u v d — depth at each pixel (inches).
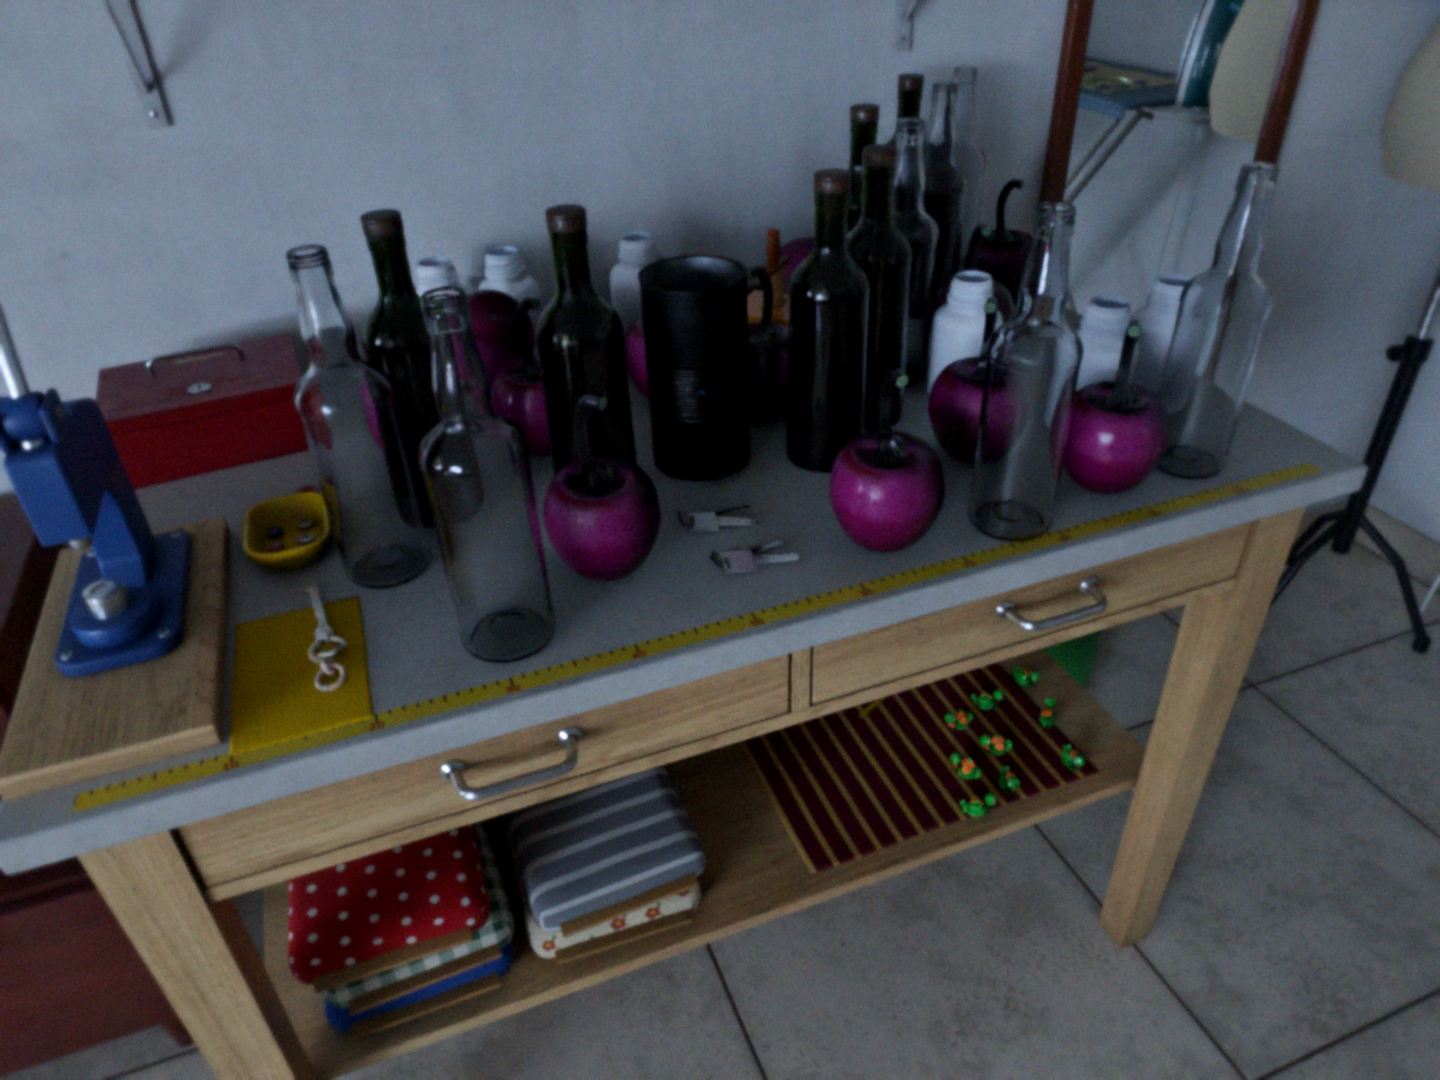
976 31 52.75
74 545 28.72
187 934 30.75
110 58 40.03
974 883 60.37
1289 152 64.77
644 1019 53.93
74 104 40.37
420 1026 41.63
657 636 31.43
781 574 33.94
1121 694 73.45
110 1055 53.16
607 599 33.10
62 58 39.46
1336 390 79.12
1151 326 40.66
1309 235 69.27
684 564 34.62
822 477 39.18
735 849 48.62
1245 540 40.49
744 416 38.35
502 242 49.50
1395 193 70.20
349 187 45.69
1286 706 71.83
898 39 51.20
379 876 40.86
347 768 28.14
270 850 30.48
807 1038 52.75
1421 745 68.28
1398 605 80.87
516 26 44.76
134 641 30.07
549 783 33.31
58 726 27.79
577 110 47.56
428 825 32.31
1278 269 69.88
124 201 42.76
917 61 52.43
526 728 31.68
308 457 41.97
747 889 46.69
